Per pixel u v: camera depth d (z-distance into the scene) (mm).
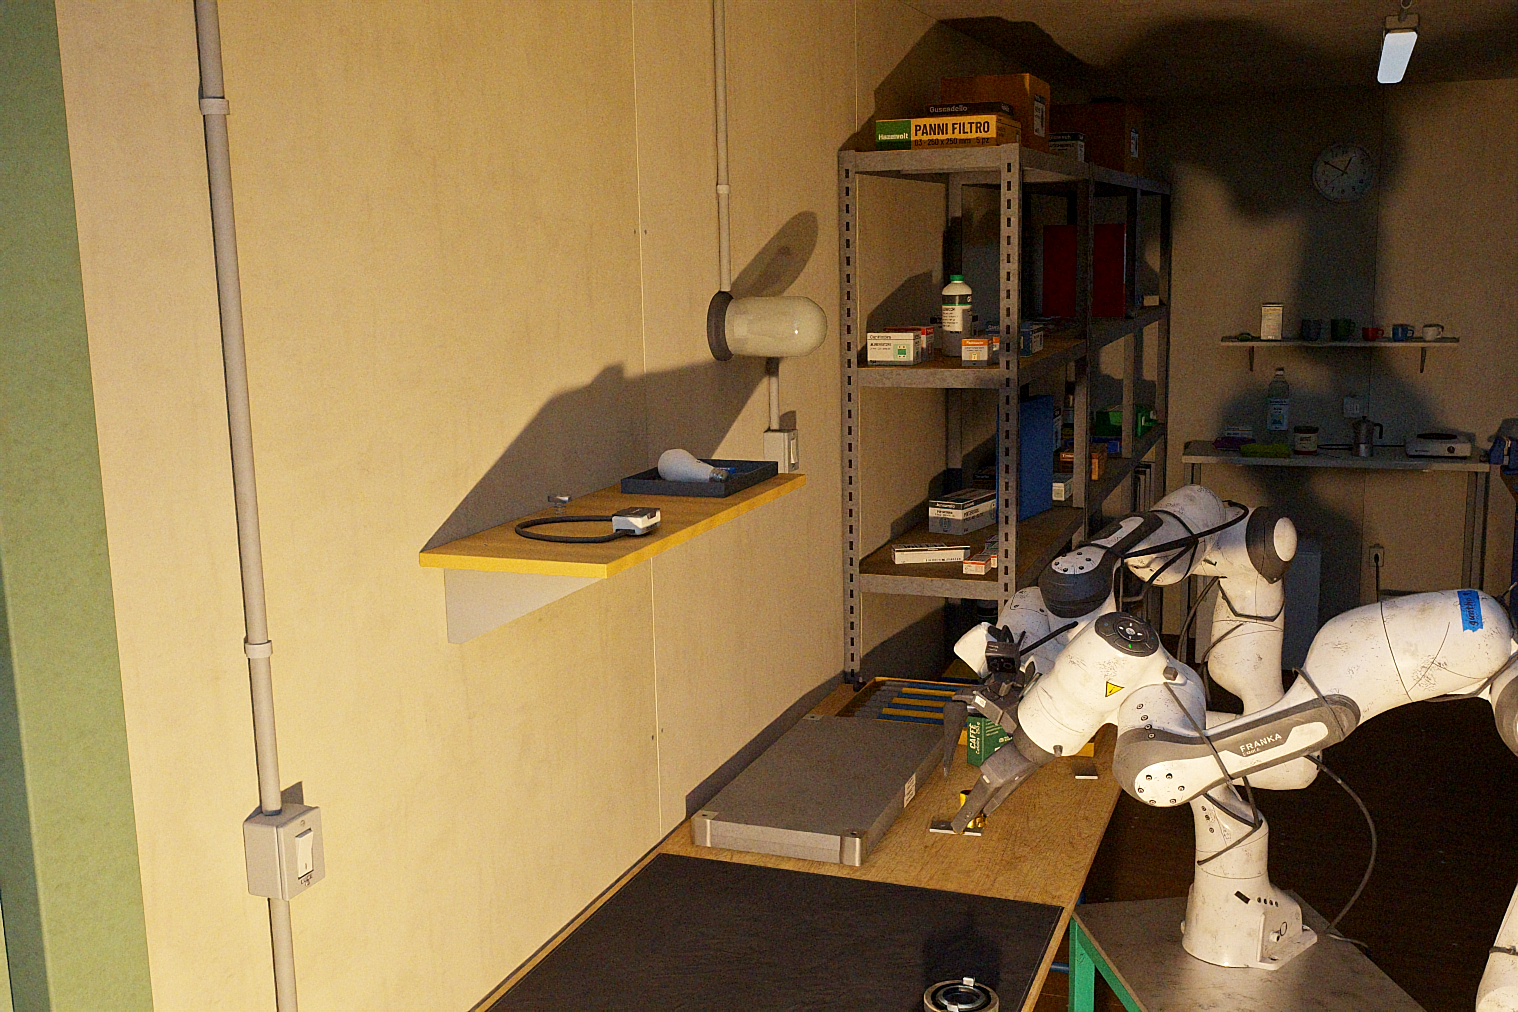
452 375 1938
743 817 2562
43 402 1322
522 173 2080
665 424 2558
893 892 2371
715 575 2794
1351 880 4274
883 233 3711
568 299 2219
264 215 1589
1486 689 1563
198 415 1510
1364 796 4904
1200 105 6507
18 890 1351
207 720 1541
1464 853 4441
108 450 1401
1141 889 4245
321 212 1677
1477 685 1565
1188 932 2441
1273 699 2344
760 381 2968
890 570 3526
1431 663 1546
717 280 2743
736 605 2899
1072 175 3852
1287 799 4892
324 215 1682
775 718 3132
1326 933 2457
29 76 1293
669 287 2549
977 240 4657
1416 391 6396
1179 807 4844
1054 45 4704
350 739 1768
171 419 1475
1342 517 6587
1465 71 5761
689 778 2720
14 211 1285
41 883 1343
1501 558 6389
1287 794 4936
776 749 2901
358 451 1759
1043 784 2826
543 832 2217
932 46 4065
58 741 1354
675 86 2537
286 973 1643
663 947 2203
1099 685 1670
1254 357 6604
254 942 1624
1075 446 4266
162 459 1466
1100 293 5303
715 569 2792
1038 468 4176
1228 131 6485
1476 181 6182
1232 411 6675
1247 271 6554
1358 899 4152
